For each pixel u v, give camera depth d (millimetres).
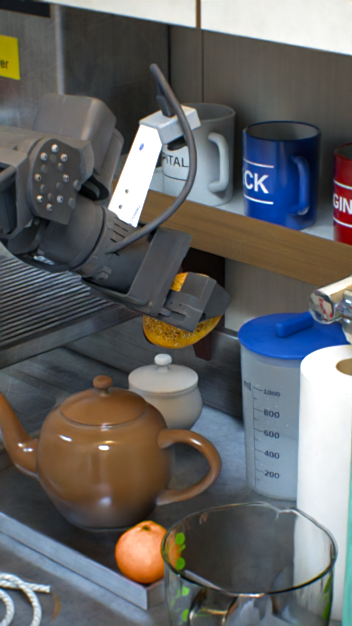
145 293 1140
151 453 1424
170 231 1157
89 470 1406
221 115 1576
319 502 1254
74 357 1860
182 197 1122
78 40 1528
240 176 1617
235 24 1131
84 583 1369
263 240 1432
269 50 1537
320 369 1241
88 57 1545
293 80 1525
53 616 1317
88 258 1133
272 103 1555
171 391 1603
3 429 1490
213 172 1538
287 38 1099
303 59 1508
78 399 1445
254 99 1571
